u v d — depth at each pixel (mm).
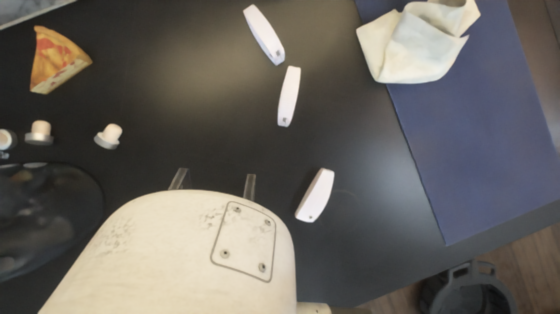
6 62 377
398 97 400
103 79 384
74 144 387
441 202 412
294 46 393
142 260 66
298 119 399
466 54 401
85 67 382
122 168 392
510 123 409
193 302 59
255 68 392
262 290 69
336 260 414
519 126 410
